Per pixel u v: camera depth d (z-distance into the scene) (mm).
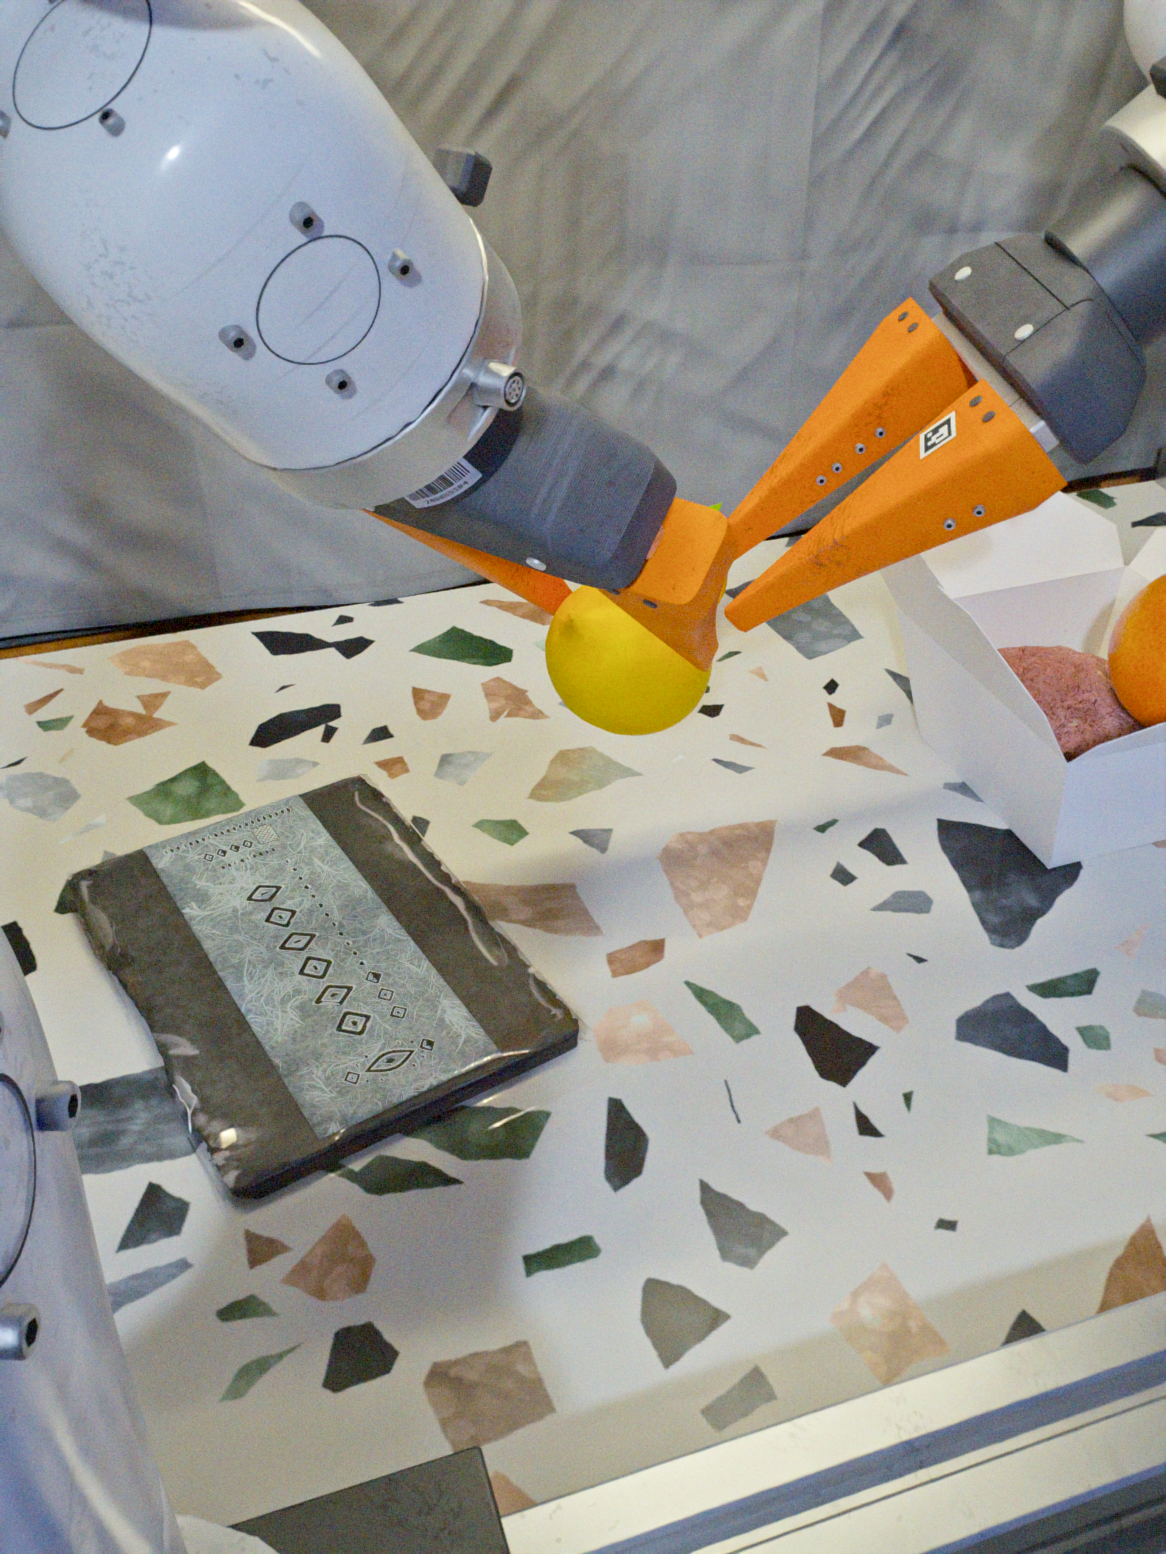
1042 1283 409
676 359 737
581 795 602
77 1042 485
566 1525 313
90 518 685
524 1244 419
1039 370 402
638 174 678
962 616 508
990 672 526
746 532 505
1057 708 577
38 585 699
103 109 241
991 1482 321
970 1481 321
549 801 599
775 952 523
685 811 593
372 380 289
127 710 655
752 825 586
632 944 526
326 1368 387
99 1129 454
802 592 460
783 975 513
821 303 735
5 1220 89
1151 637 533
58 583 701
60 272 253
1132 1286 408
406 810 593
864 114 687
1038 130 731
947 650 570
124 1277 410
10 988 95
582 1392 381
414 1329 396
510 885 554
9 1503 95
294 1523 307
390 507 391
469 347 306
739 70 657
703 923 536
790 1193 435
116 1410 120
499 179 648
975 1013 498
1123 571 639
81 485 675
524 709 657
